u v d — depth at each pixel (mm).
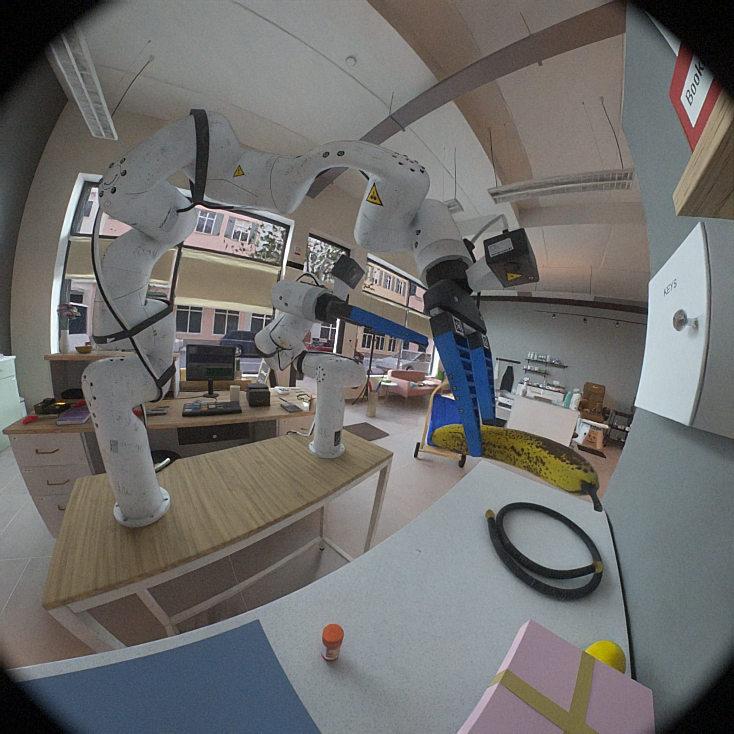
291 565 913
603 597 140
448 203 1929
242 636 129
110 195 100
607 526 288
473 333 246
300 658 122
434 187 2801
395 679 108
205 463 480
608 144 815
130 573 147
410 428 3406
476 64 575
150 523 244
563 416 1985
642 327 2912
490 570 255
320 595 210
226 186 188
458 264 221
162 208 164
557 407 2047
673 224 151
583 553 240
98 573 116
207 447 1496
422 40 584
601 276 2964
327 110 1492
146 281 225
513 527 352
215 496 379
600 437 2874
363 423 3340
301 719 60
